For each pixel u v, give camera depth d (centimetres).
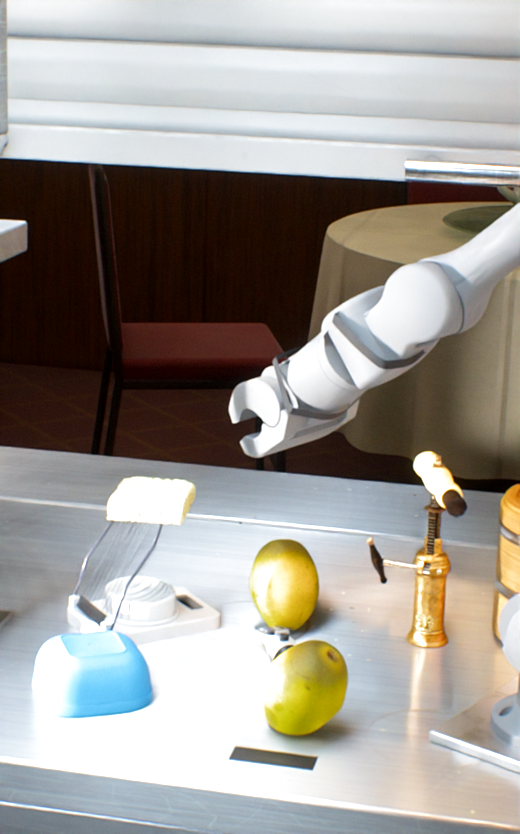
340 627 161.0
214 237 554.8
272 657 149.2
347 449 490.7
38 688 143.2
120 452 480.5
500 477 366.9
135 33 172.2
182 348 396.5
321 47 168.7
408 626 161.8
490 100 165.0
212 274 558.2
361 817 127.1
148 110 173.2
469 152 164.9
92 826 132.9
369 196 540.2
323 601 167.5
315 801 127.8
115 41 173.2
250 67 169.4
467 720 139.8
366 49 167.8
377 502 197.5
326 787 129.7
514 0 163.5
